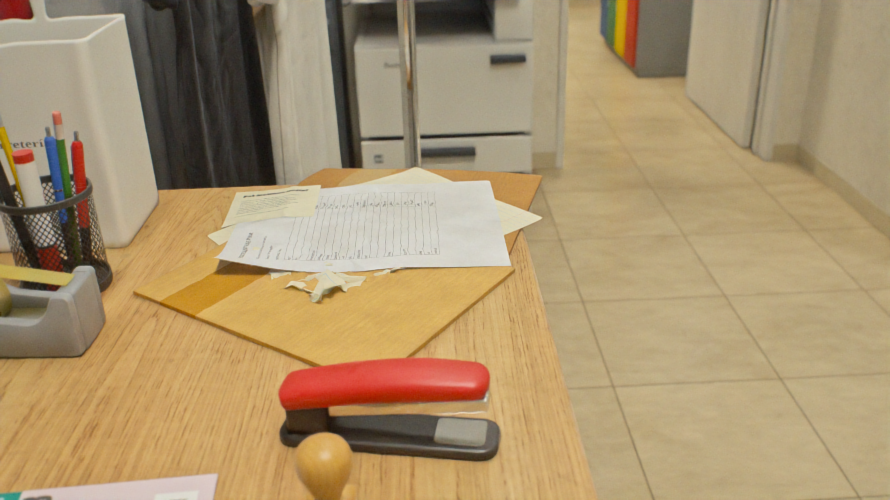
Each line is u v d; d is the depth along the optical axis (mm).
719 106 4051
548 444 552
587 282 2697
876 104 2971
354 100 3481
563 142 3576
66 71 764
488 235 835
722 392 2143
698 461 1909
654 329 2428
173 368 646
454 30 2941
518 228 851
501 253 800
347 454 445
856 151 3129
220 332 693
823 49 3355
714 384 2176
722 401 2109
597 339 2390
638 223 3095
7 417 594
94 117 784
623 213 3181
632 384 2188
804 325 2421
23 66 761
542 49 3409
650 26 4805
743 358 2279
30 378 639
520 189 946
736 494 1809
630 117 4262
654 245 2925
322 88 1350
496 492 513
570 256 2868
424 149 2875
